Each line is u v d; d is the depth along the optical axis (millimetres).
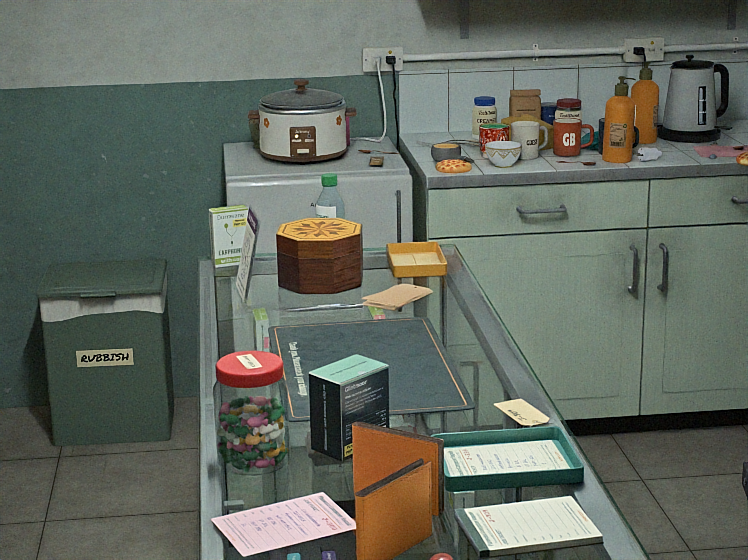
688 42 4315
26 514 3719
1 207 4220
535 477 1753
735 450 4020
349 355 2199
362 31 4188
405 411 1984
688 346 4006
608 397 4030
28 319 4336
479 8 4208
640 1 4259
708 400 4071
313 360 2181
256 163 3937
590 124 4345
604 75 4303
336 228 2538
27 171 4197
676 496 3752
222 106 4206
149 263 4195
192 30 4128
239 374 1763
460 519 1655
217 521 1683
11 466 4003
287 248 2497
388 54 4191
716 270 3945
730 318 3995
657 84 4331
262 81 4198
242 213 2651
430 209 3797
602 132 3933
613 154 3852
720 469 3904
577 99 4194
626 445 4065
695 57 4332
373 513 1547
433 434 1861
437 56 4215
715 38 4321
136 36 4115
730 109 4384
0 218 4230
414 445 1675
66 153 4194
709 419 4168
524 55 4246
